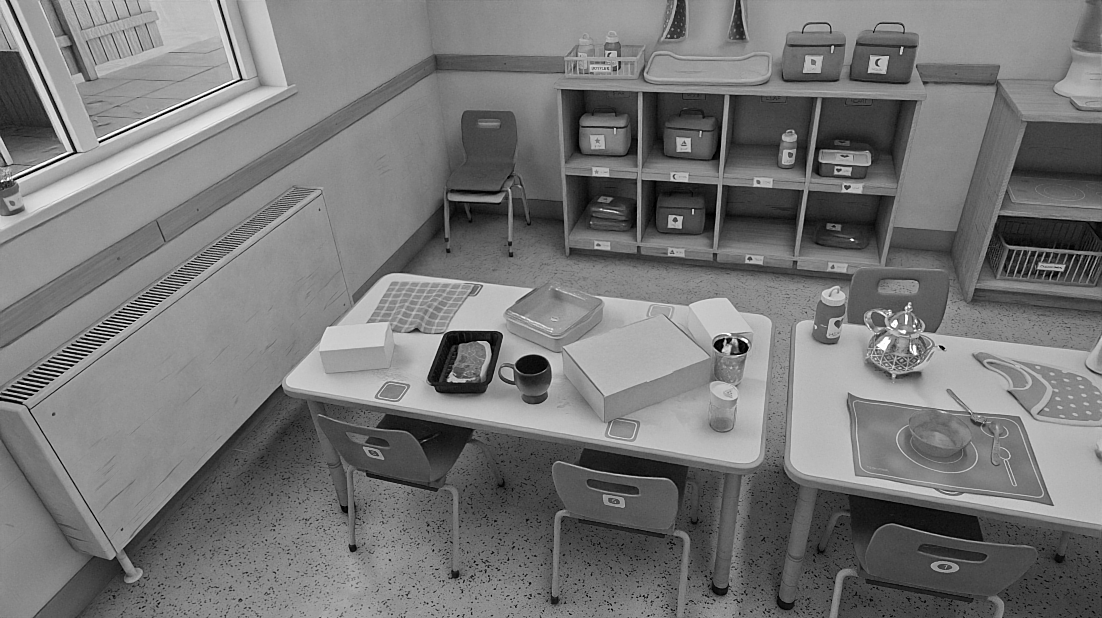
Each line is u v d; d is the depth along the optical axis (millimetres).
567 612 1780
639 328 1776
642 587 1827
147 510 1885
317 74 2548
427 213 3491
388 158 3080
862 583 1802
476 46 3277
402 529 2028
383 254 3135
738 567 1861
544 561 1910
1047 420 1540
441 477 1809
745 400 1656
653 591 1816
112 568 1938
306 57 2479
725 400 1513
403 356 1876
